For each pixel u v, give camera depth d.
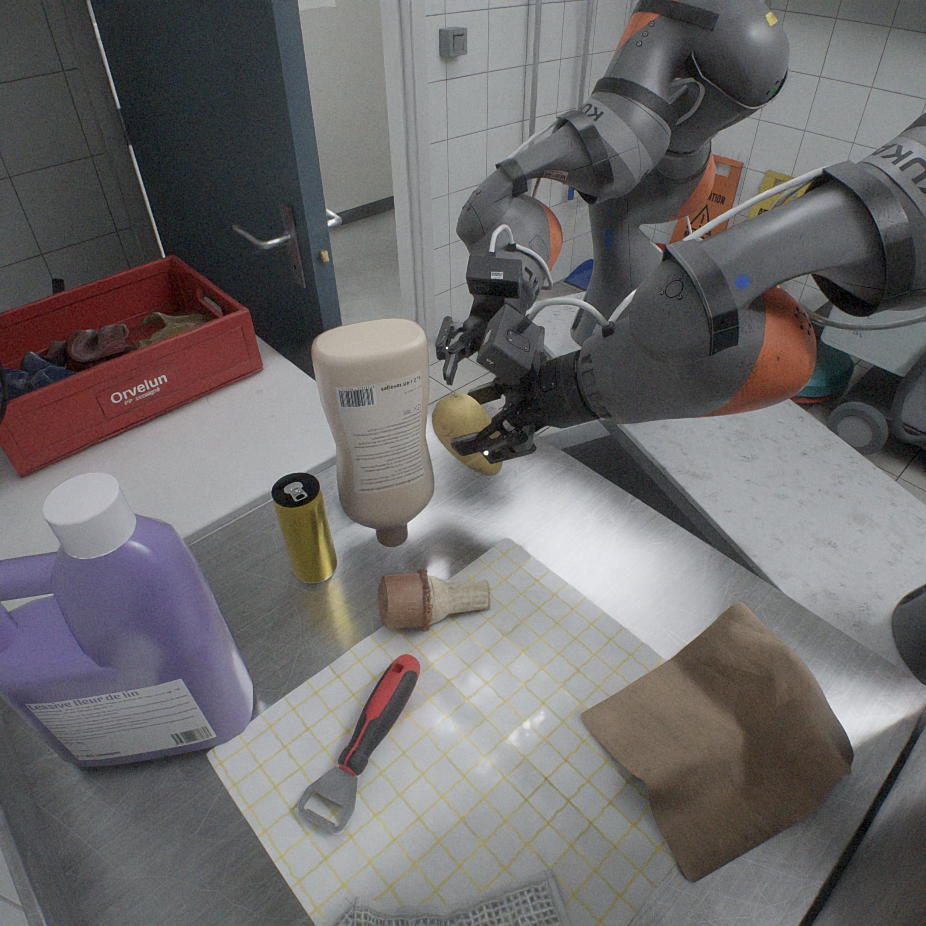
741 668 0.620
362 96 3.406
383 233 3.639
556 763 0.588
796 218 0.495
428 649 0.678
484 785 0.573
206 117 1.161
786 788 0.565
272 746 0.601
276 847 0.534
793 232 0.490
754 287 0.493
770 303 0.532
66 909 0.465
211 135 1.179
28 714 0.505
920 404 2.002
